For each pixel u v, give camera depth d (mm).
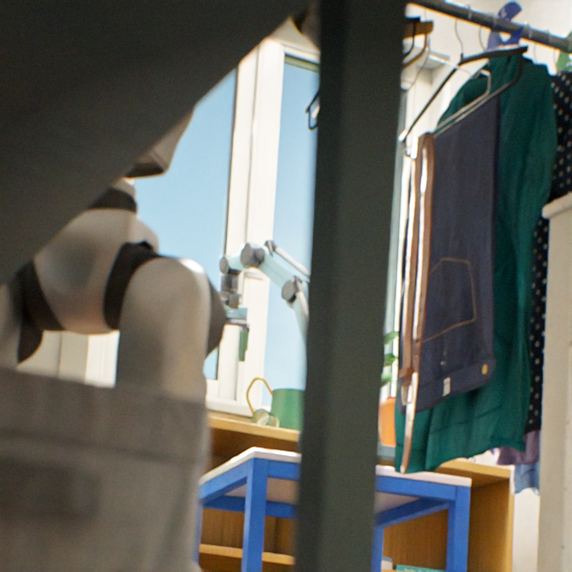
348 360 810
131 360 1662
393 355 4211
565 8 4291
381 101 834
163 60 1061
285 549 3967
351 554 799
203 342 1688
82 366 3274
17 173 1284
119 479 848
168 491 861
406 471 2858
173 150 1838
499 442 2576
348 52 828
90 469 841
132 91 1113
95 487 836
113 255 1738
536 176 2577
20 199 1343
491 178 2606
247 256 3751
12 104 1150
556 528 2354
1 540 816
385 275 825
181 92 1109
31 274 1772
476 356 2608
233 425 3692
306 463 815
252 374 4203
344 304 812
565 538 2337
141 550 850
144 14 999
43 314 1782
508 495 4046
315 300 828
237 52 1042
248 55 1045
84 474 827
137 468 854
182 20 1004
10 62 1082
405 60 844
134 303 1689
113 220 1744
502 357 2620
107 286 1742
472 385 2599
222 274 3853
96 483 837
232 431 3699
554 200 2677
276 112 4333
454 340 2656
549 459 2393
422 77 4556
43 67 1086
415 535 4231
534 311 2667
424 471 2837
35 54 1067
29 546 822
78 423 839
